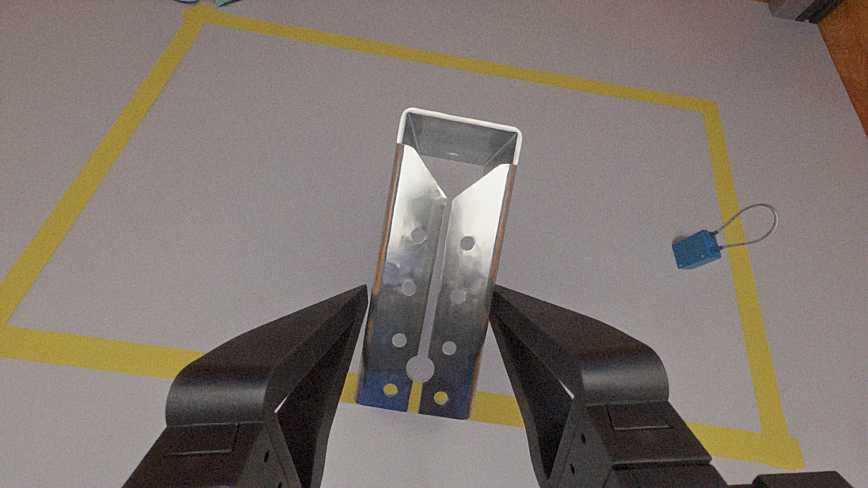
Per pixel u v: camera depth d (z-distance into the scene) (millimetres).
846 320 359
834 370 337
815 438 310
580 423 72
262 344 80
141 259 316
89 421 265
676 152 428
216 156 365
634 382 70
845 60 513
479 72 451
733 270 370
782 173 431
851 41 509
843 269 383
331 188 363
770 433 308
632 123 441
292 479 79
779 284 368
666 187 406
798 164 439
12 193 329
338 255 335
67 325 290
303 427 95
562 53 481
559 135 422
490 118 422
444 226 358
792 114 474
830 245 394
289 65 425
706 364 327
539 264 352
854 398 328
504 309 118
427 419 287
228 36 434
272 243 334
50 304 295
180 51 417
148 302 302
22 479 249
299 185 361
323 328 95
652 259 366
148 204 338
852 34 510
